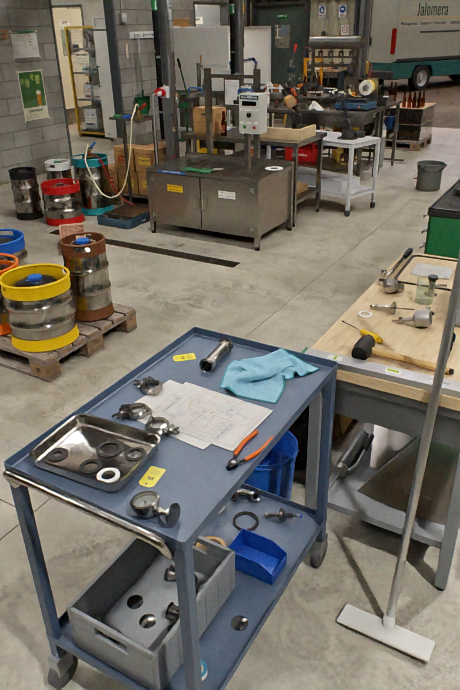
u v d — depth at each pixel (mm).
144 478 1427
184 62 9867
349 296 4416
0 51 7392
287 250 5338
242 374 1784
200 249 5407
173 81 5909
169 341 3839
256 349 1986
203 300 4402
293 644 1948
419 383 1793
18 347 3462
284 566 1973
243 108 4871
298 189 6023
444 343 1706
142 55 9591
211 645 1727
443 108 13773
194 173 5339
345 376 1909
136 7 9240
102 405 1711
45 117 8205
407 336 2099
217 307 4288
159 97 5984
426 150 9335
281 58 12079
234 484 1367
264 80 10904
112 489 1376
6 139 7746
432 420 1770
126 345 3802
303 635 1976
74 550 2317
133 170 6531
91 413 1676
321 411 2074
